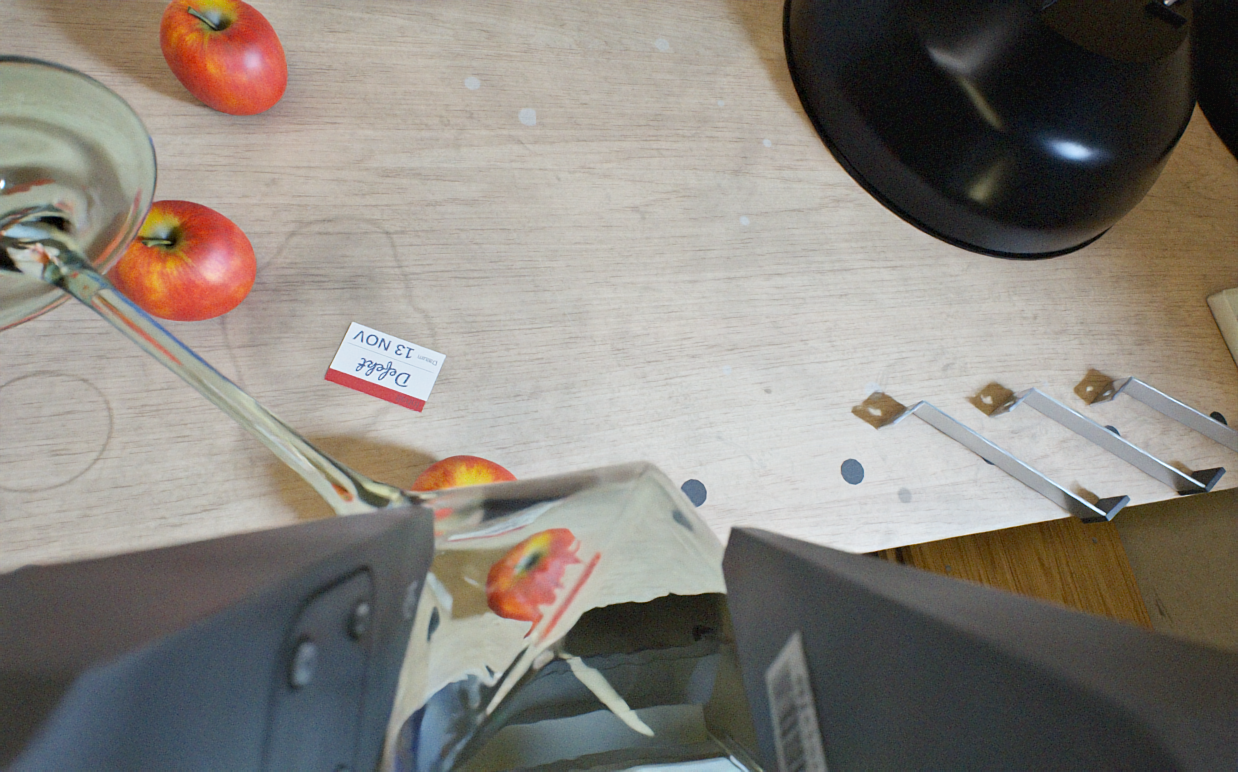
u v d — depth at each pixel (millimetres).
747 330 473
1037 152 478
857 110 510
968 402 501
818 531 440
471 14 496
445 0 494
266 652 52
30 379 356
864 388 482
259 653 50
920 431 483
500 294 435
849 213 527
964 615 59
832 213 523
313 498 372
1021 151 478
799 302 491
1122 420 532
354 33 467
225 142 421
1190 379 564
